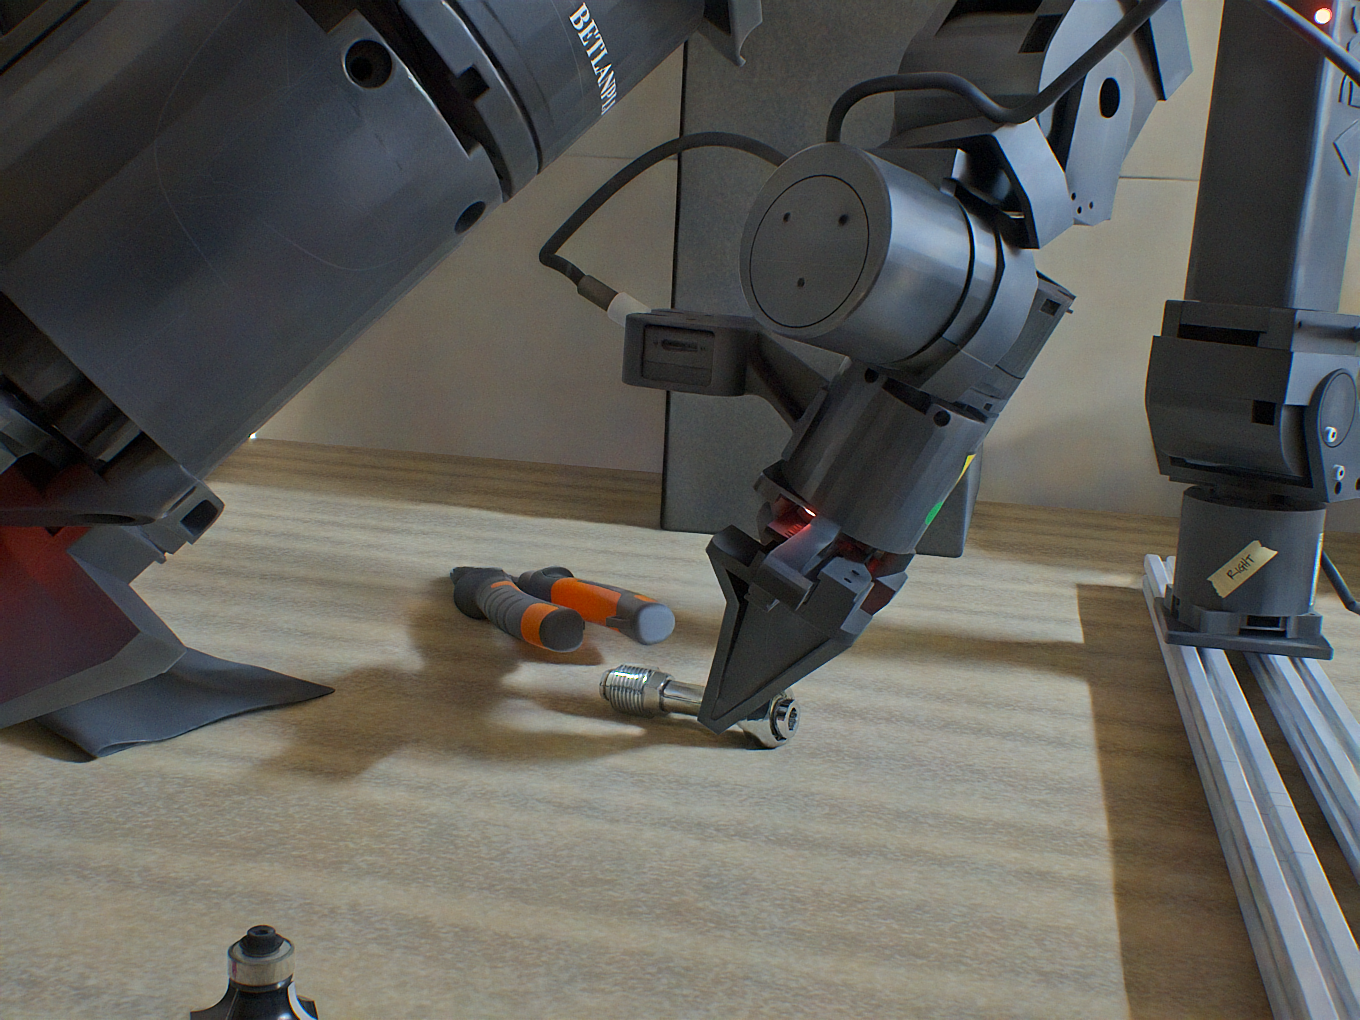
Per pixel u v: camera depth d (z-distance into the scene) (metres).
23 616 0.236
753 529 0.986
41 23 0.211
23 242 0.190
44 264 0.190
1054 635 0.789
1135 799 0.565
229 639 0.711
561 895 0.463
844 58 0.923
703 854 0.498
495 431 1.302
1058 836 0.527
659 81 1.219
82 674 0.237
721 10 0.231
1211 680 0.659
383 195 0.205
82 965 0.407
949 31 0.538
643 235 1.247
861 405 0.542
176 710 0.590
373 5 0.209
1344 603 0.713
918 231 0.477
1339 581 0.722
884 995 0.412
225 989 0.399
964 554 0.974
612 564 0.899
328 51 0.197
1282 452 0.656
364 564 0.870
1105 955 0.441
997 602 0.853
